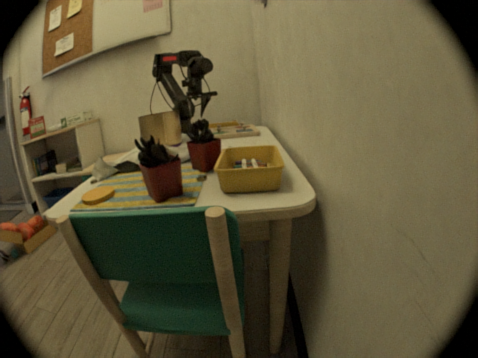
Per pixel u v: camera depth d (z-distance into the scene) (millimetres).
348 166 280
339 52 247
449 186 105
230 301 350
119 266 355
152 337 531
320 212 417
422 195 137
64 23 1167
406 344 128
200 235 323
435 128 114
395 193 176
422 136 130
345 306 285
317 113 382
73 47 1258
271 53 766
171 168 382
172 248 334
